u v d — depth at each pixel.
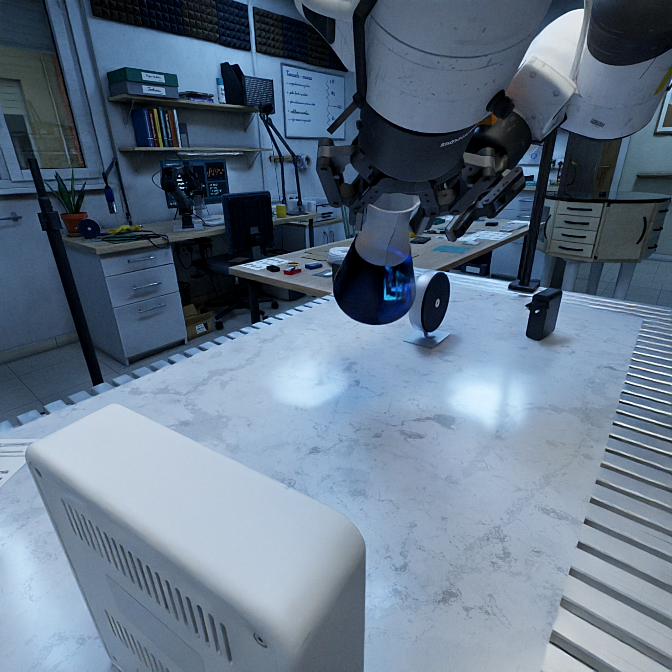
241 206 2.684
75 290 1.716
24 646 0.281
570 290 2.693
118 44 2.596
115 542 0.170
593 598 0.305
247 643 0.132
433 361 0.663
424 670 0.263
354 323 0.822
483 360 0.663
